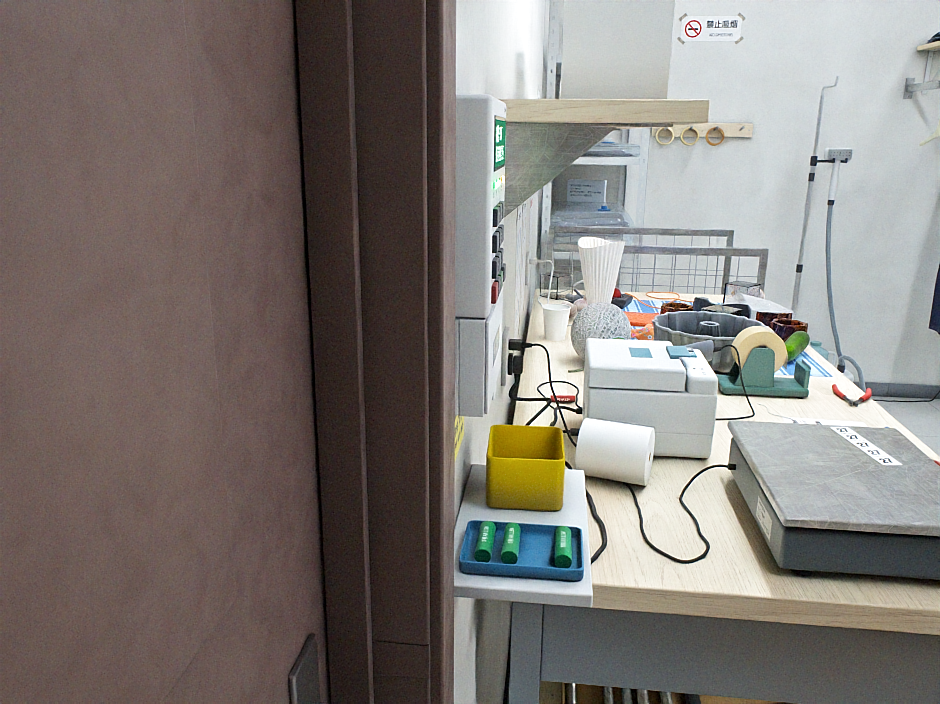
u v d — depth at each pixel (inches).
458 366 23.89
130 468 10.78
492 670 54.21
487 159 22.00
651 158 161.21
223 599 14.11
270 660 17.15
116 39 10.03
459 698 32.18
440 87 17.58
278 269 16.63
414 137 17.72
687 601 35.64
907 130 154.02
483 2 30.37
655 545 39.35
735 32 152.65
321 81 17.15
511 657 39.03
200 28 12.64
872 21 149.35
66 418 9.31
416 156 17.83
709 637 37.54
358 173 18.10
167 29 11.30
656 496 44.68
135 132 10.56
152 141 11.01
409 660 21.82
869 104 153.50
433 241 18.59
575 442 52.38
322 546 20.80
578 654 38.69
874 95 152.94
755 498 40.84
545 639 38.67
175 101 11.61
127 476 10.71
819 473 39.71
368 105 17.64
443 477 20.42
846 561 35.83
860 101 153.54
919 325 164.39
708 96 156.54
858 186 158.02
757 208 161.54
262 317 15.83
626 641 38.15
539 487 28.55
